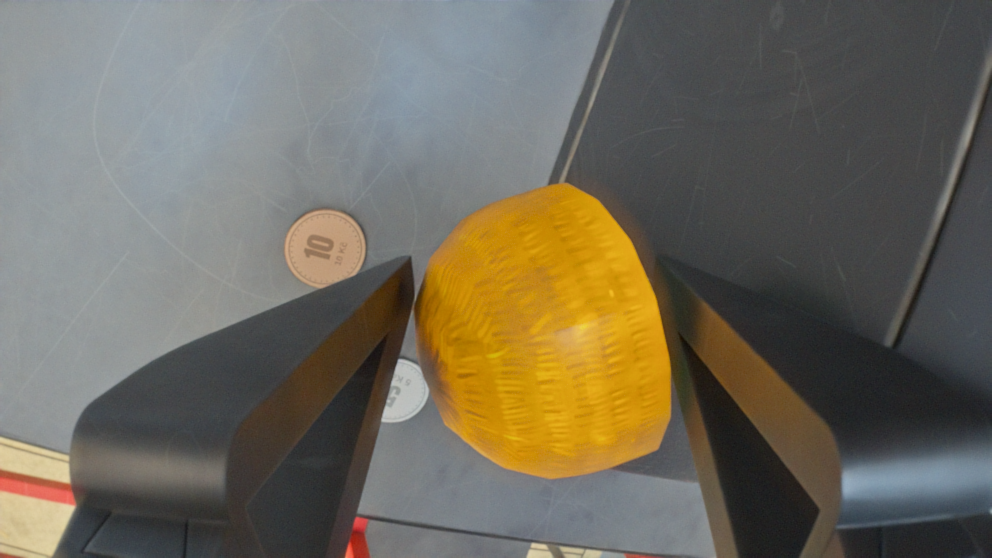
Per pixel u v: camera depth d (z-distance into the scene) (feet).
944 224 0.333
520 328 0.395
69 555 0.228
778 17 0.488
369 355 0.422
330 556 0.348
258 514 0.357
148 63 0.655
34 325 0.692
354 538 3.450
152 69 0.657
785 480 0.356
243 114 0.694
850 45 0.415
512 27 0.739
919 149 0.352
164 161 0.686
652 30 0.658
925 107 0.352
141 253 0.704
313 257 0.745
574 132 0.760
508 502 0.904
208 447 0.241
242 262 0.735
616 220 0.635
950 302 0.315
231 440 0.243
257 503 0.361
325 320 0.353
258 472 0.264
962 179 0.323
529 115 0.771
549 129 0.781
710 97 0.547
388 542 4.316
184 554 0.233
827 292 0.393
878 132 0.382
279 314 0.359
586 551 4.772
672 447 0.898
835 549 0.229
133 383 0.274
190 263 0.721
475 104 0.752
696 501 0.989
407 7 0.706
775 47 0.485
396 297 0.445
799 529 0.337
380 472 0.845
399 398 0.818
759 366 0.300
